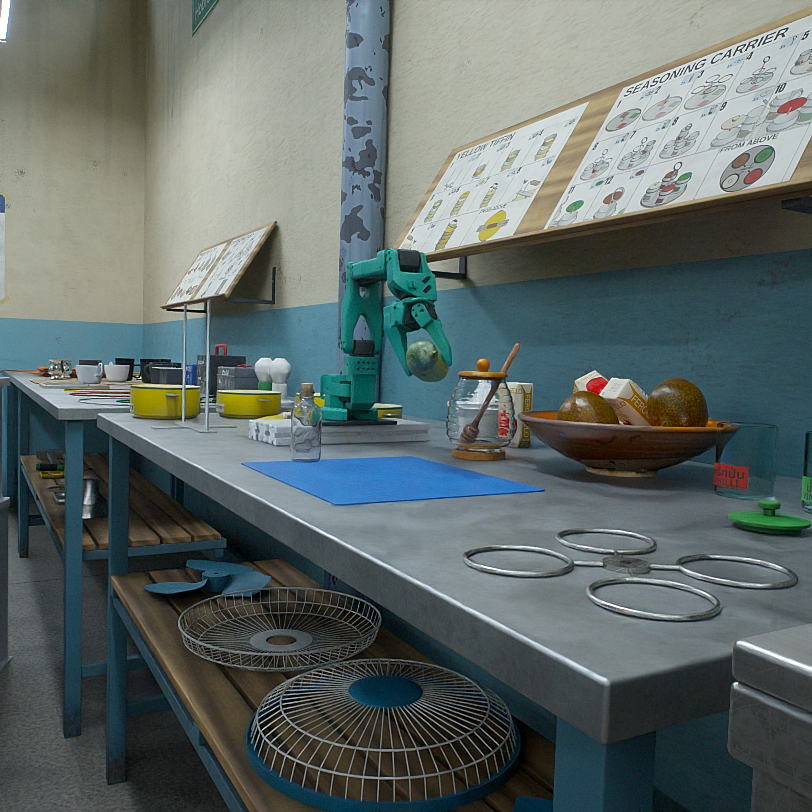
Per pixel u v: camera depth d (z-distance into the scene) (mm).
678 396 967
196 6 3760
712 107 1053
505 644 409
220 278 2925
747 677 253
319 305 2458
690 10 1199
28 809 1595
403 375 1986
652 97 1193
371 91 1985
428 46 1879
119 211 4806
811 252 1028
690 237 1199
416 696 970
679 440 899
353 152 1996
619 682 348
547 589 482
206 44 3613
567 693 367
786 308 1059
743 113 992
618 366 1332
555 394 1474
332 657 1250
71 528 1863
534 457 1152
